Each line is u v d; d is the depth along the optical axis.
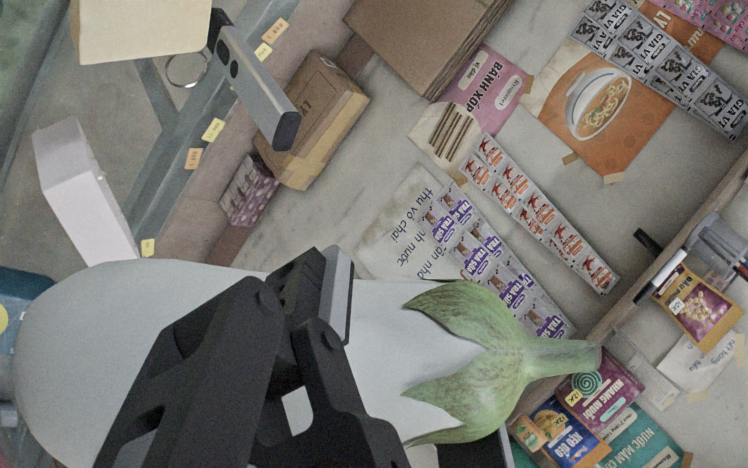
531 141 1.370
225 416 0.079
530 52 1.426
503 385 0.156
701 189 1.139
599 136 1.281
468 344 0.155
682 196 1.157
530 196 1.322
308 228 1.680
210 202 1.780
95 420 0.124
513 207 1.345
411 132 1.555
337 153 1.685
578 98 1.328
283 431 0.116
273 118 0.351
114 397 0.127
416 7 1.556
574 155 1.304
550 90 1.370
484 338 0.157
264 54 0.478
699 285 1.058
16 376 0.129
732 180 1.005
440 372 0.152
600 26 1.323
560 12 1.408
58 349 0.129
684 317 1.057
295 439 0.104
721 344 1.037
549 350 0.169
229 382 0.085
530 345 0.170
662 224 1.165
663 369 1.081
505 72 1.448
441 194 1.461
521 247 1.320
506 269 1.305
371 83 1.677
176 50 0.377
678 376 1.063
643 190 1.204
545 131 1.357
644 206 1.194
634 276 1.169
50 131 0.376
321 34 1.683
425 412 0.151
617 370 1.076
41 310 0.139
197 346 0.104
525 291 1.267
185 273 0.159
